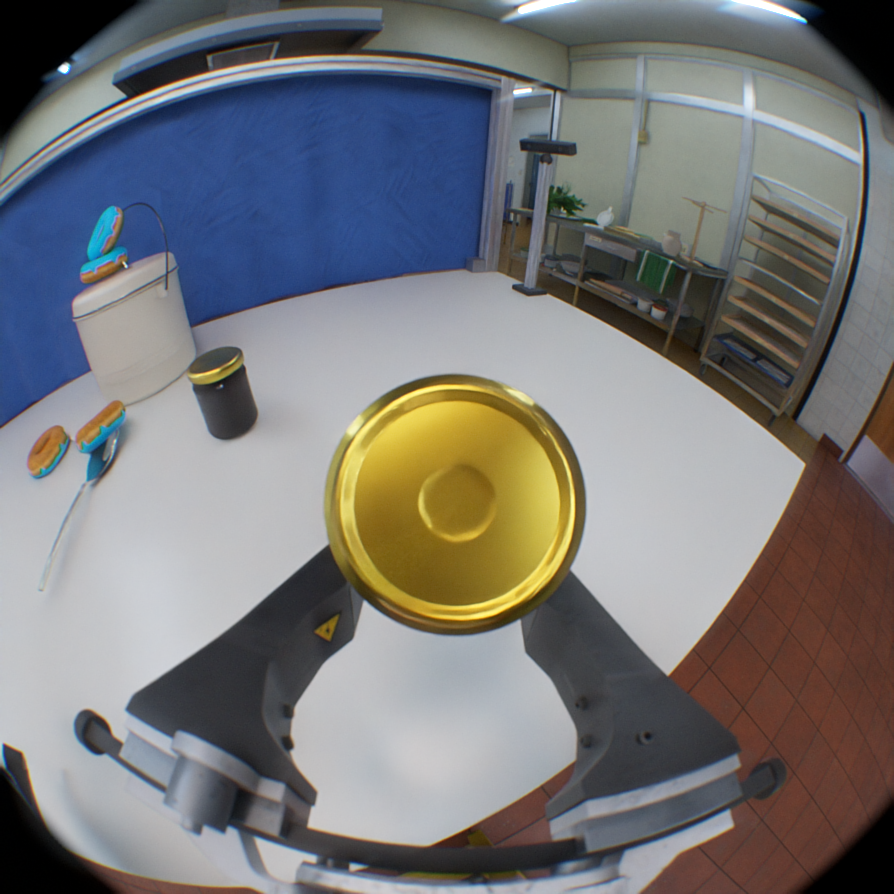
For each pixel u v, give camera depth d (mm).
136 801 88
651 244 2072
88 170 257
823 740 473
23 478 276
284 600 86
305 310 667
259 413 412
